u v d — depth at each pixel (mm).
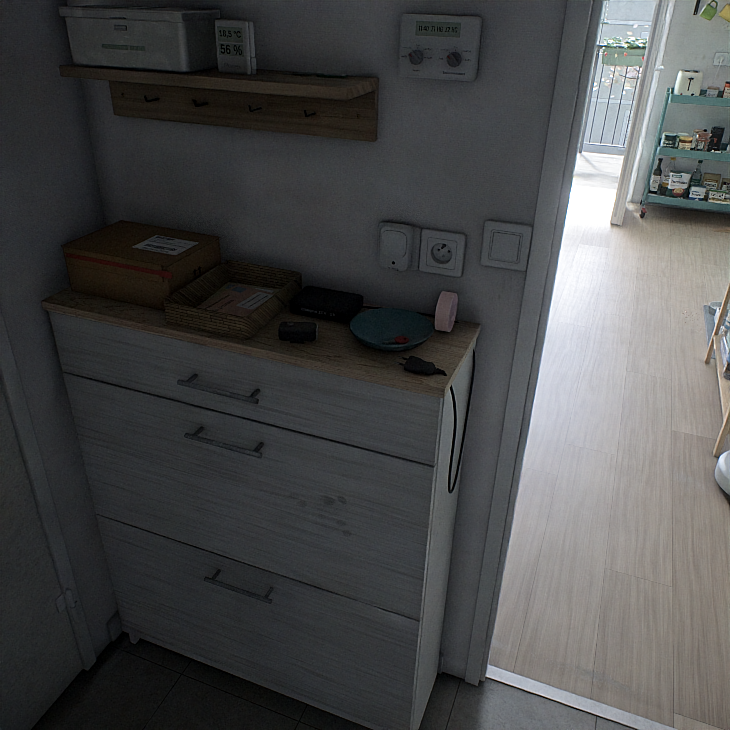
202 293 1290
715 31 4727
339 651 1441
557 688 1695
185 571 1516
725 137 4997
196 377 1215
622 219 4848
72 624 1630
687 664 1764
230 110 1211
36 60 1214
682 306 3715
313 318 1232
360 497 1208
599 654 1785
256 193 1288
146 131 1316
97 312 1236
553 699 1668
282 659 1534
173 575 1541
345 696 1509
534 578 2008
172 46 1081
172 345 1208
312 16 1098
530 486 2372
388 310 1202
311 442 1191
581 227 4871
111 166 1386
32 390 1361
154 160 1340
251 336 1158
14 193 1227
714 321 3553
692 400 2880
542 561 2067
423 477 1133
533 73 1016
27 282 1295
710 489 2376
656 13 4247
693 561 2079
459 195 1144
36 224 1287
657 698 1679
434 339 1169
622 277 4063
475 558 1511
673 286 3957
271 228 1312
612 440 2618
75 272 1289
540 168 1075
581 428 2685
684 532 2188
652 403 2854
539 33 989
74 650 1658
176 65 1093
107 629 1768
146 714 1618
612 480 2409
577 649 1797
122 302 1276
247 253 1360
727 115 4929
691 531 2192
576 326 3476
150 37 1086
